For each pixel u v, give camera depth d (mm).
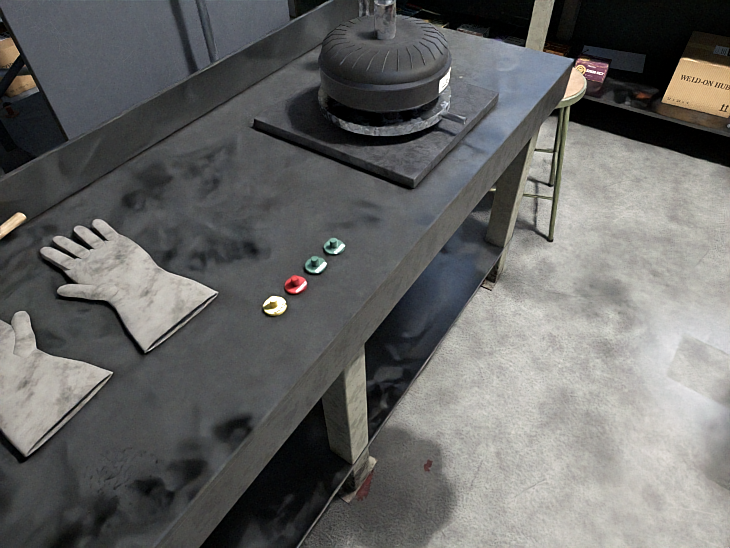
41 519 629
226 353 788
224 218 1001
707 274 2025
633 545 1375
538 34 2540
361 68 1021
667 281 2005
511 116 1233
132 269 889
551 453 1550
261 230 976
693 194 2359
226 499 716
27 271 914
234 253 935
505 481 1496
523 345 1816
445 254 1848
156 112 1149
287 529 1232
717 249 2117
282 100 1256
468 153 1133
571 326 1867
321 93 1185
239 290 874
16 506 640
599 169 2500
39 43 966
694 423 1606
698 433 1584
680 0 2674
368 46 1046
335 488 1296
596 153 2591
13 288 887
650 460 1530
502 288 1997
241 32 1360
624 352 1788
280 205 1024
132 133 1119
